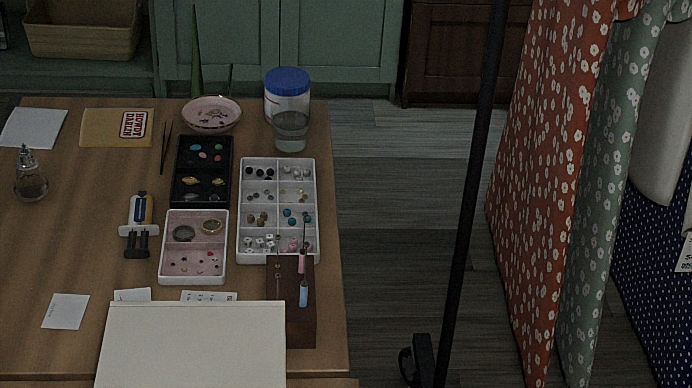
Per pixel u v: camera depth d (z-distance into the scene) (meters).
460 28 3.092
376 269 2.618
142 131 1.490
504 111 3.305
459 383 2.307
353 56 3.191
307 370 1.121
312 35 3.134
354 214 2.806
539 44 1.603
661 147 1.437
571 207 1.446
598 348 2.425
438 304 2.522
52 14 3.390
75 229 1.299
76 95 3.239
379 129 3.173
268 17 3.077
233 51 3.153
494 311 2.512
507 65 3.186
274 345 0.896
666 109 1.412
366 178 2.951
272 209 1.344
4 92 3.230
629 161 1.425
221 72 3.189
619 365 2.382
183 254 1.265
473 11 3.049
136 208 1.316
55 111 1.525
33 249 1.262
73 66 3.199
